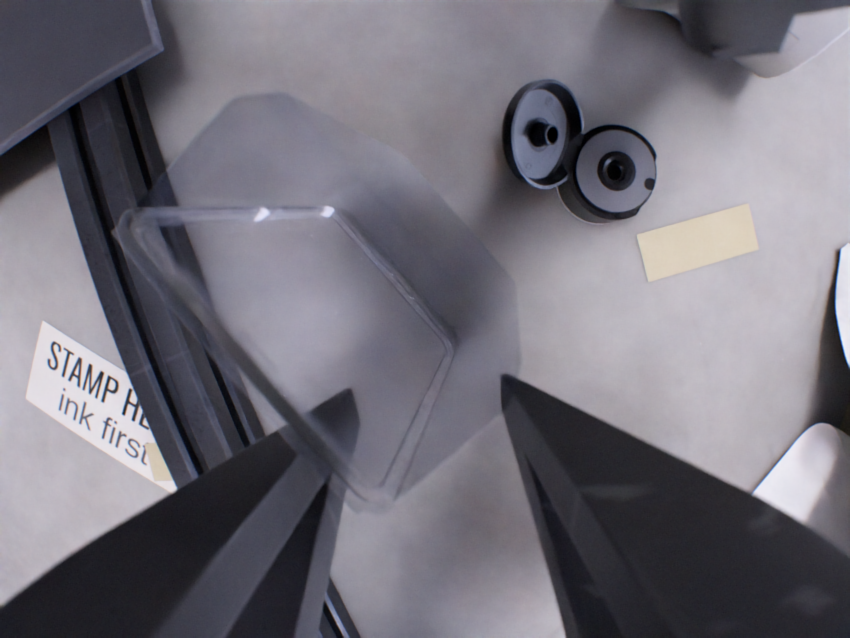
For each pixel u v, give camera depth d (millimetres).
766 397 170
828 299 162
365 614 196
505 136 127
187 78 170
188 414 156
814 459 168
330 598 185
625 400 174
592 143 143
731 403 171
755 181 159
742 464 174
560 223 168
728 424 172
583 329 172
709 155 160
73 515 203
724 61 154
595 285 170
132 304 156
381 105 167
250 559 51
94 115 144
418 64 164
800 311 164
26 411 197
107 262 151
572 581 62
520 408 77
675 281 167
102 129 145
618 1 70
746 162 159
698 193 162
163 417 157
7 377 195
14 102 140
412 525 188
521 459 83
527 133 134
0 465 203
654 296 168
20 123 141
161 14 167
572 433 63
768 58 117
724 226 162
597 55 158
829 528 172
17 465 202
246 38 167
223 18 166
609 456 56
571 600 60
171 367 154
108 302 153
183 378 154
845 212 157
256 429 180
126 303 154
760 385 169
